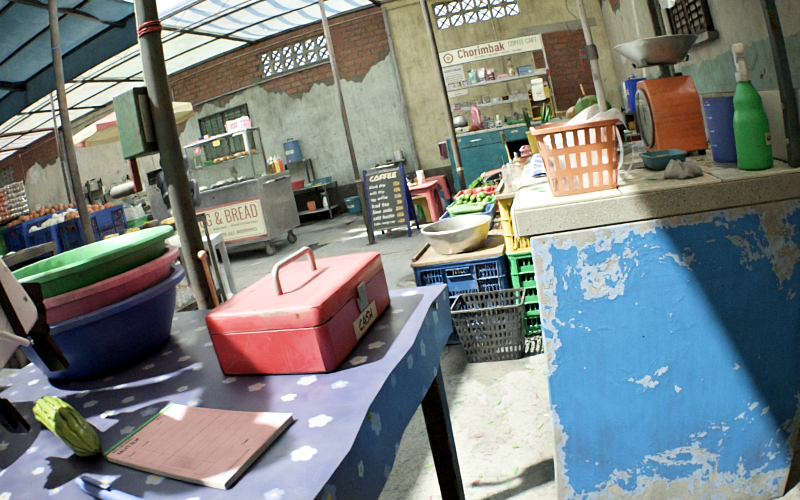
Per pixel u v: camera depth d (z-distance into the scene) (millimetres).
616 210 883
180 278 685
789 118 756
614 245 900
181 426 419
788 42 1549
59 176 9692
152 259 651
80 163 9413
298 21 6996
